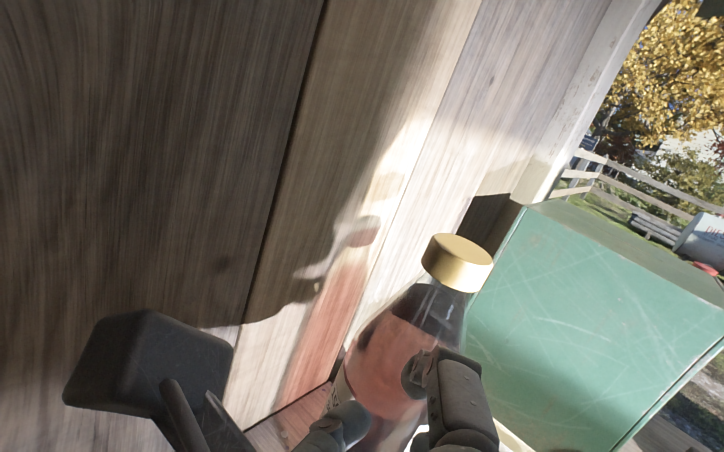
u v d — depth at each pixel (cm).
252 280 24.7
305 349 34.6
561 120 54.0
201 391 7.6
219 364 8.1
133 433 23.1
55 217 13.8
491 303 43.5
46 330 15.8
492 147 43.0
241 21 15.2
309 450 16.6
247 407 32.2
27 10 11.0
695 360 32.5
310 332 33.6
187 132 16.1
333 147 23.2
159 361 6.9
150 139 15.0
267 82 17.7
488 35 29.9
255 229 22.0
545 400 41.2
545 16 35.7
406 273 43.7
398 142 28.3
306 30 17.7
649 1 47.6
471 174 42.6
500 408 44.6
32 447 18.6
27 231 13.4
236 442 7.5
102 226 15.3
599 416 37.9
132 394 6.3
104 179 14.5
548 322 40.0
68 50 11.7
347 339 40.8
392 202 32.3
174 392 6.2
